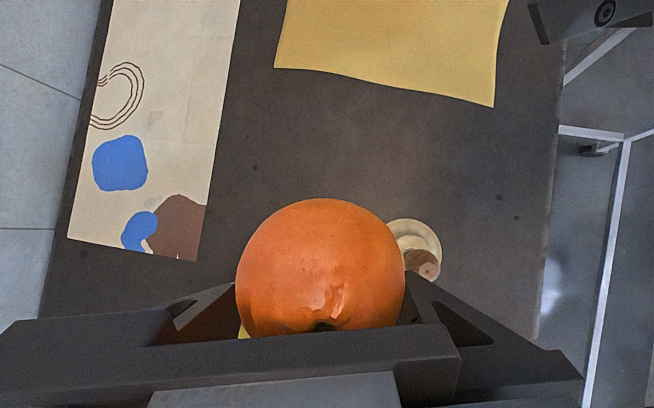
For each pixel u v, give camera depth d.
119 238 0.411
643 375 1.055
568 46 1.180
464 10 0.368
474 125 0.356
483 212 0.346
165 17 0.428
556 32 0.101
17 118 0.382
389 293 0.086
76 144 0.435
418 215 0.357
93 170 0.427
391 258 0.090
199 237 0.394
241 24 0.412
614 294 1.088
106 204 0.418
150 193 0.410
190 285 0.392
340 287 0.077
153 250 0.403
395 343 0.052
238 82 0.406
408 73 0.372
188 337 0.070
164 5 0.431
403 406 0.056
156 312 0.061
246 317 0.089
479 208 0.347
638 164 1.111
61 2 0.413
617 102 1.138
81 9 0.439
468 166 0.353
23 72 0.382
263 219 0.385
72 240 0.423
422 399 0.055
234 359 0.051
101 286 0.411
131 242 0.407
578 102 1.158
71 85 0.440
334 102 0.383
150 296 0.399
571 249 1.120
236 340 0.054
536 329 0.329
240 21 0.413
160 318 0.060
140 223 0.408
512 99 0.352
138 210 0.410
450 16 0.370
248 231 0.386
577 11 0.099
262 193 0.388
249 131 0.397
